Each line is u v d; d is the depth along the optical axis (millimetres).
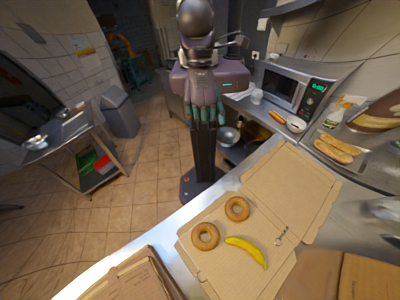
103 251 1187
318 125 782
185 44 240
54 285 1044
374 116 646
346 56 728
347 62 733
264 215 493
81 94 2103
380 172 535
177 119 2437
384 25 652
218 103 324
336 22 711
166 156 1922
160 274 360
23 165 875
